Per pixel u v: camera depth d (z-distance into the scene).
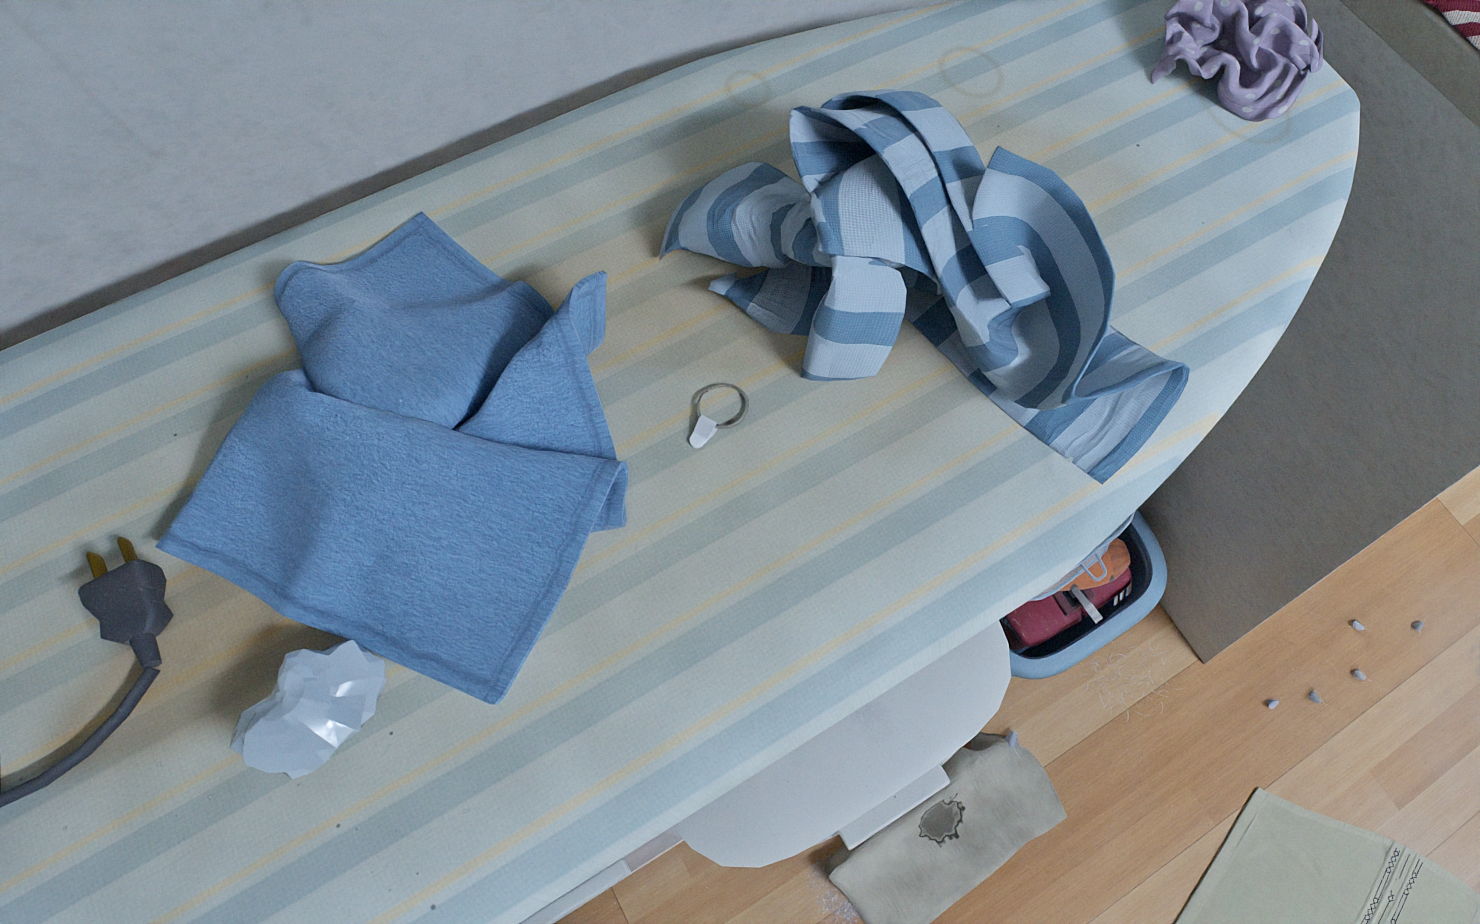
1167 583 1.286
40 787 0.344
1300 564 0.962
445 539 0.382
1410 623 1.355
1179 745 1.268
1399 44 0.560
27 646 0.370
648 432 0.423
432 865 0.348
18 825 0.344
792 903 1.164
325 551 0.375
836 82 0.514
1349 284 0.702
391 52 0.487
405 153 0.539
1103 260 0.417
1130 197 0.492
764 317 0.444
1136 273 0.473
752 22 0.605
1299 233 0.490
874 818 0.730
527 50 0.531
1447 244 0.606
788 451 0.423
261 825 0.349
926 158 0.411
